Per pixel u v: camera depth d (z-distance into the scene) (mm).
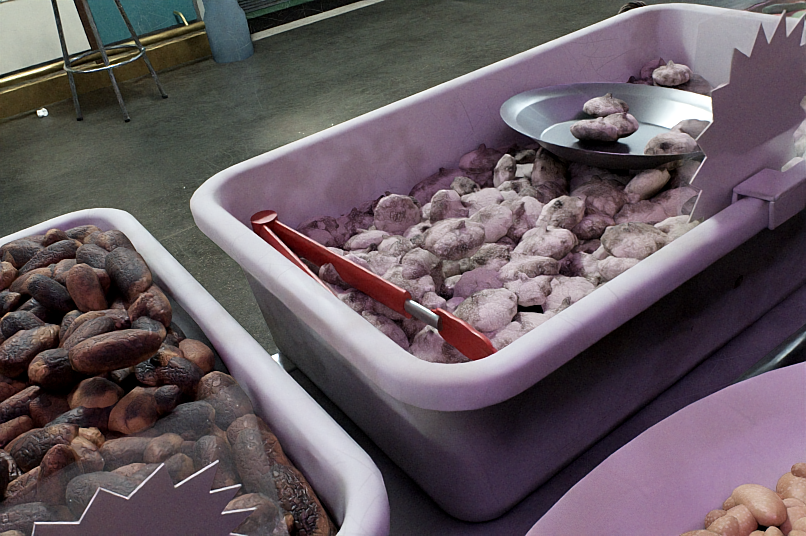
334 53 3866
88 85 3846
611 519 173
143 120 3371
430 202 541
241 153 2894
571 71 636
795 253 464
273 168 498
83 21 3718
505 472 358
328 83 3470
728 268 410
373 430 418
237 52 3957
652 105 586
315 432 325
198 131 3160
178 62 4077
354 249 493
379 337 319
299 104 3279
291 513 291
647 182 470
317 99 3304
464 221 424
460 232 424
